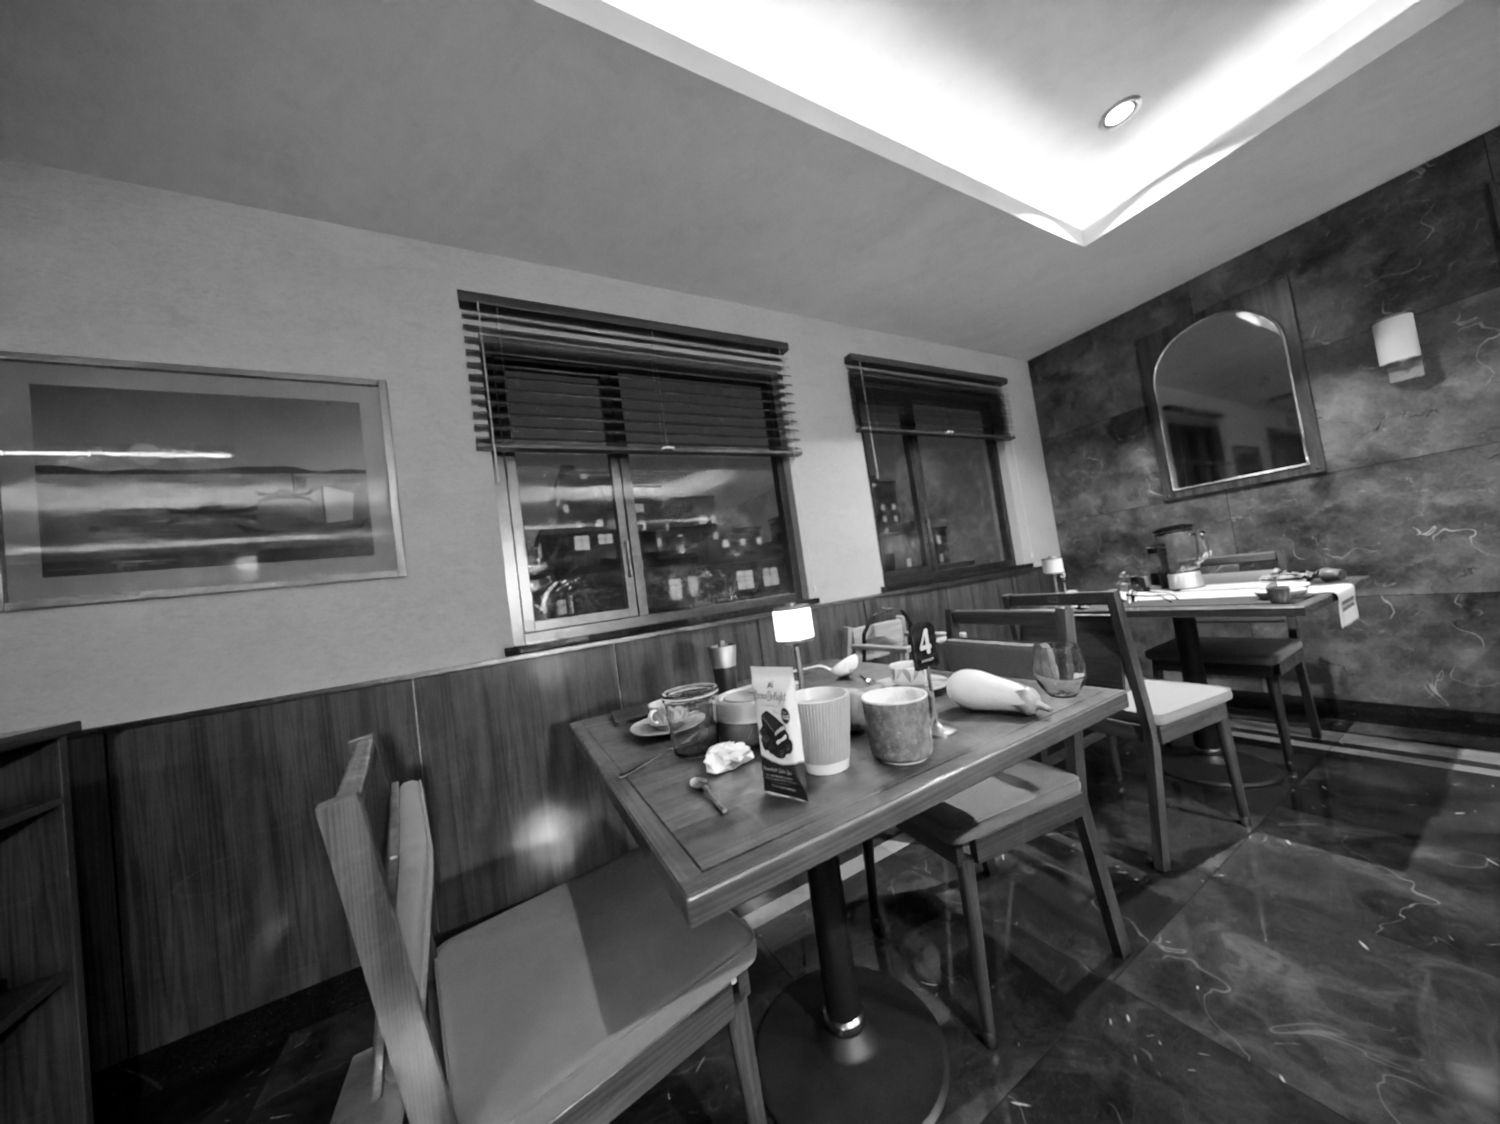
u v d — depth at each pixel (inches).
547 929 32.86
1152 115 71.29
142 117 45.60
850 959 39.80
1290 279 89.94
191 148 48.93
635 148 55.55
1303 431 89.78
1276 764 76.72
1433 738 78.02
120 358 49.78
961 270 87.73
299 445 55.57
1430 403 78.08
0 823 32.19
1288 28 61.30
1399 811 61.00
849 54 57.17
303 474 55.46
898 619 90.12
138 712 47.76
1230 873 54.32
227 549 51.73
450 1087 22.98
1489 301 72.70
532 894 61.96
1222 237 88.75
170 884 47.20
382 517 58.67
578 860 64.99
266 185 53.86
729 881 18.58
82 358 47.82
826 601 90.80
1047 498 131.32
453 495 62.98
